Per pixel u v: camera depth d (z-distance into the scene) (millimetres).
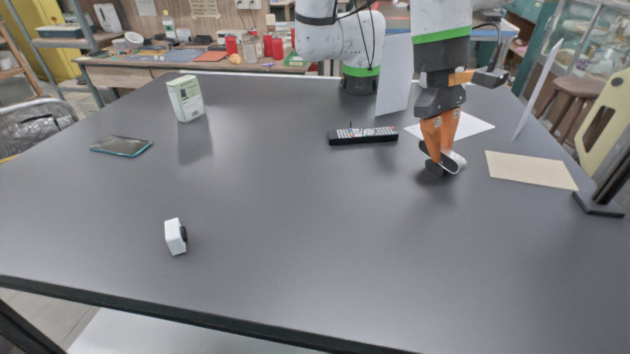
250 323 410
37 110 1518
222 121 903
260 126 870
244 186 646
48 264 492
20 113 1491
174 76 1256
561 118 1851
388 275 460
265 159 729
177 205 601
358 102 992
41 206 609
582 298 422
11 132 1326
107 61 1803
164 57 1832
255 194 623
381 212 571
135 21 2269
